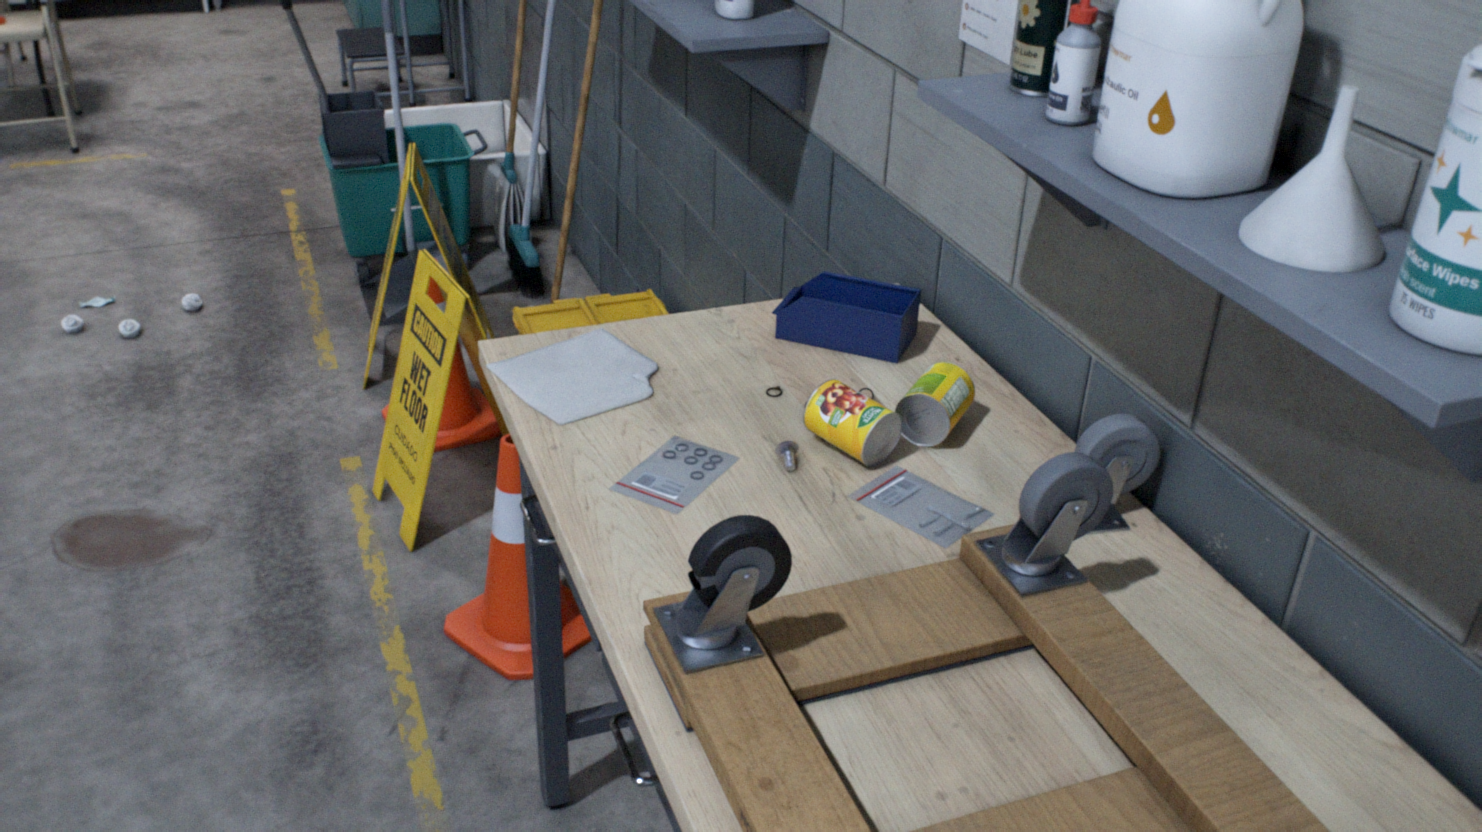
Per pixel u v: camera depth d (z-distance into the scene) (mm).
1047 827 1155
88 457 3292
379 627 2771
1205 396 1512
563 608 2747
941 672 1361
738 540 1251
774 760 1170
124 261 4286
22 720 2509
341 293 4131
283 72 6102
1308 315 1049
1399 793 1235
